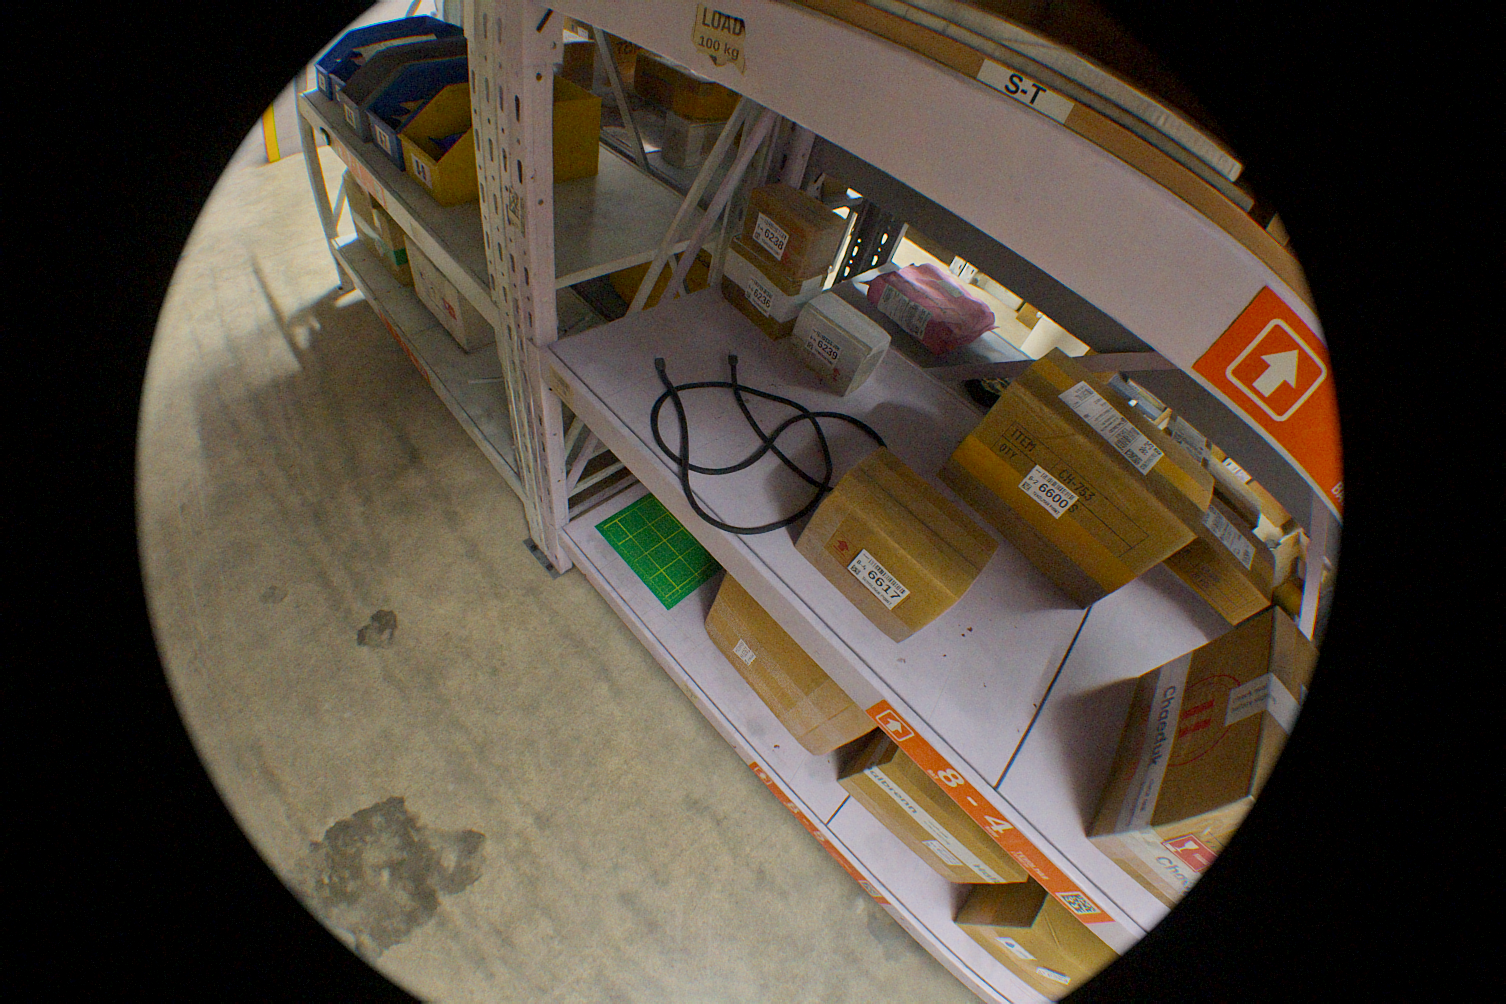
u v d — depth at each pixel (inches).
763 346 31.55
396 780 35.06
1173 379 24.54
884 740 32.21
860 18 10.04
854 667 20.57
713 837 37.84
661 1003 30.55
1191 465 22.31
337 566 43.20
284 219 70.47
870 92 9.91
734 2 10.74
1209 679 18.11
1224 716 15.85
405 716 37.80
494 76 18.60
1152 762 17.92
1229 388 7.99
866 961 34.45
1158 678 21.47
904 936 35.92
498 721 39.33
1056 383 23.36
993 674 21.61
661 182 42.09
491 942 30.55
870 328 29.09
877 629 21.74
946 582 18.12
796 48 10.43
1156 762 17.67
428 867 32.32
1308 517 21.91
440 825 34.12
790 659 30.78
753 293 31.44
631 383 27.19
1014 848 18.71
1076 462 21.96
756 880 36.62
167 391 48.44
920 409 31.27
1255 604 28.22
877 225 50.98
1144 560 21.37
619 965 31.52
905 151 10.07
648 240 36.02
